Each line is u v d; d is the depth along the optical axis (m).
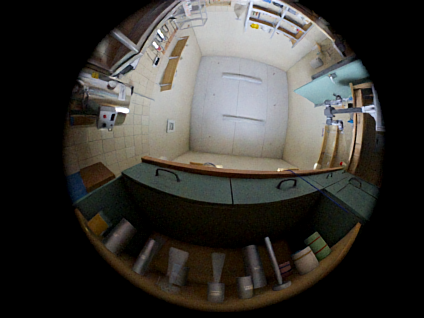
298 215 0.266
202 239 0.299
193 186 0.290
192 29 0.820
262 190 0.297
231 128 2.817
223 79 2.422
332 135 0.918
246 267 0.135
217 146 2.952
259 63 2.193
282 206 0.234
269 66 2.199
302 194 0.237
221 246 0.328
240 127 2.807
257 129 2.813
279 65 1.989
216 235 0.279
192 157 2.293
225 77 2.371
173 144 1.890
